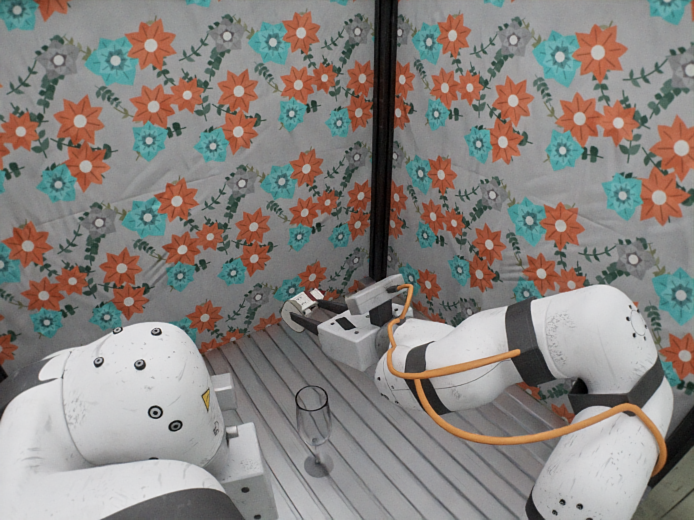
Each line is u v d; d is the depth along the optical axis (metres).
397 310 0.580
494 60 0.672
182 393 0.195
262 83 0.764
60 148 0.589
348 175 1.004
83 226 0.672
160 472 0.149
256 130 0.805
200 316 0.925
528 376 0.330
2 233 0.579
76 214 0.655
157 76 0.638
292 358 0.968
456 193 0.870
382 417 0.830
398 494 0.674
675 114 0.448
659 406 0.262
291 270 1.032
